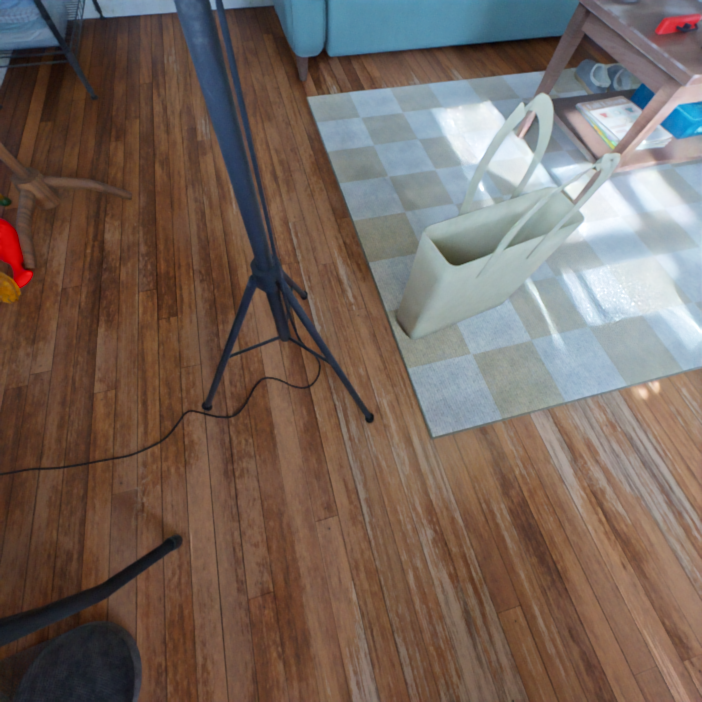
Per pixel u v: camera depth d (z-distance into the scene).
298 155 1.259
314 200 1.157
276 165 1.231
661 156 1.091
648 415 0.854
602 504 0.758
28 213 0.941
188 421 0.810
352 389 0.711
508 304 0.984
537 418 0.841
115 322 0.923
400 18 1.336
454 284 0.666
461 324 0.948
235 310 0.952
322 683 0.610
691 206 1.196
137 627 0.636
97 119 1.316
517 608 0.668
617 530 0.736
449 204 1.161
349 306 0.970
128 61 1.509
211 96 0.264
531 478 0.778
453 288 0.683
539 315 0.970
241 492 0.745
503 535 0.724
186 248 1.045
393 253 1.056
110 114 1.333
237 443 0.791
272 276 0.472
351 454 0.788
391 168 1.235
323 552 0.700
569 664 0.633
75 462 0.761
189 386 0.849
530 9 1.421
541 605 0.672
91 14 1.664
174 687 0.601
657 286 1.031
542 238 0.651
